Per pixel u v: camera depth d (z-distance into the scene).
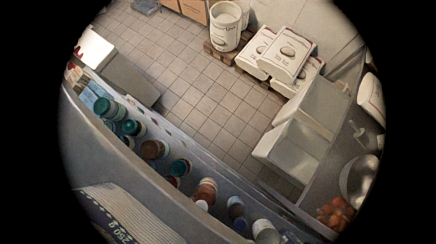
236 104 1.637
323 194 0.700
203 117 1.606
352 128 0.771
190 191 0.521
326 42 1.345
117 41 1.828
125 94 1.011
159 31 1.849
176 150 0.551
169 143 0.557
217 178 0.531
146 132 0.559
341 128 0.771
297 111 0.945
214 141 1.552
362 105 0.728
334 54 1.392
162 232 0.122
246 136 1.564
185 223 0.144
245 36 1.657
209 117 1.606
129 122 0.484
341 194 0.697
